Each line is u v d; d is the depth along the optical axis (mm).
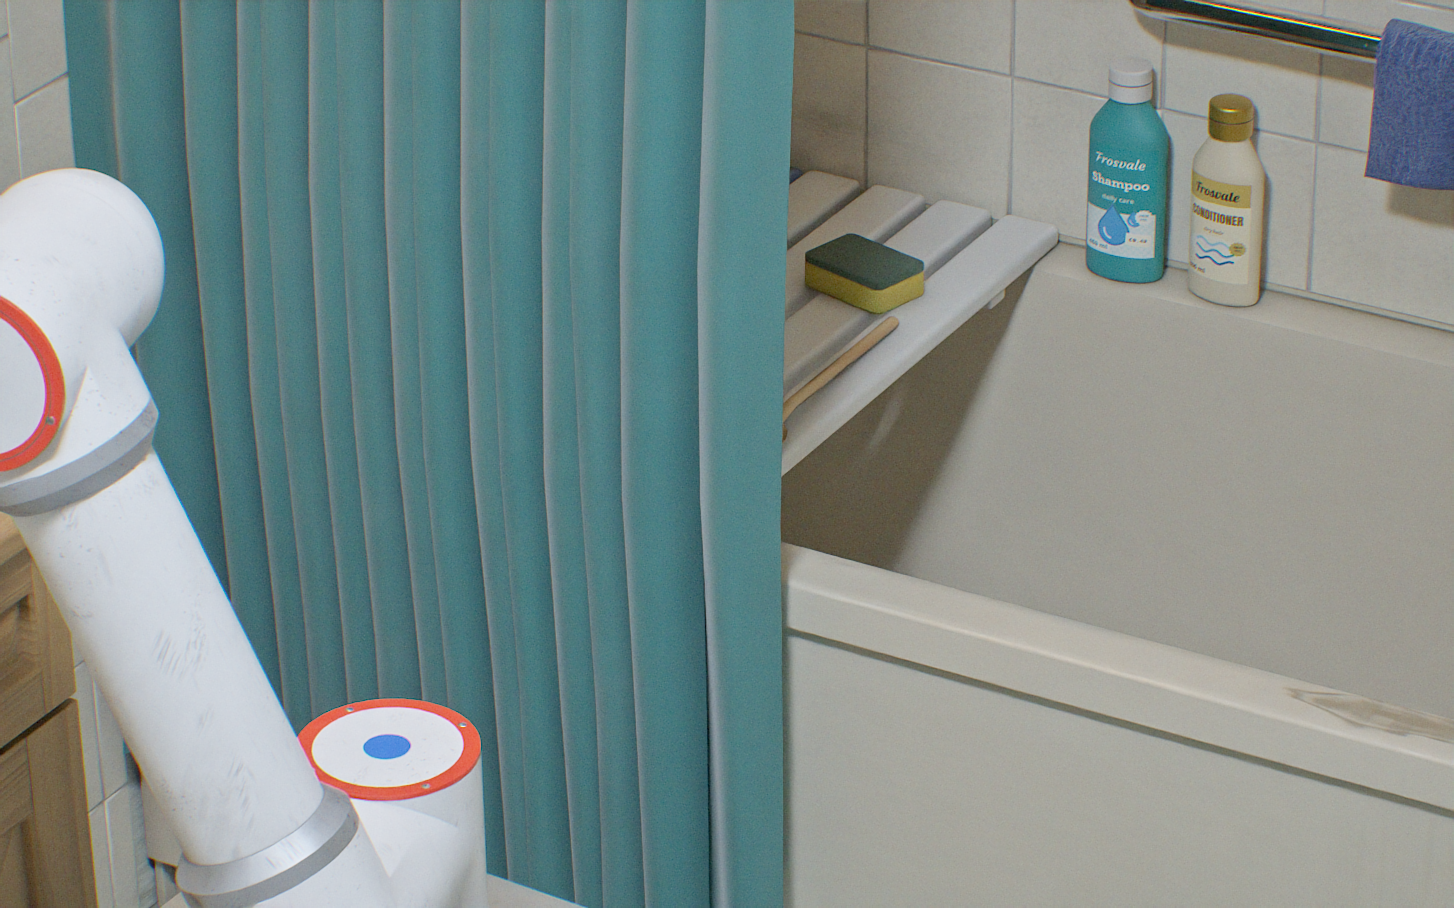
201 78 3475
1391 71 3685
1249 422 3942
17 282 2374
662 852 3575
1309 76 3835
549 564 3523
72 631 2478
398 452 3545
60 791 3133
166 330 3620
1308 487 3936
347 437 3559
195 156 3509
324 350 3528
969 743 3461
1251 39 3850
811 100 4119
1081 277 3981
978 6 3981
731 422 3347
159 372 3636
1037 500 4088
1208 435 3969
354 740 2681
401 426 3518
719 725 3493
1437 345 3844
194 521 3707
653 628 3478
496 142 3350
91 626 2460
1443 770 3226
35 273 2389
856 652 3481
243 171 3498
